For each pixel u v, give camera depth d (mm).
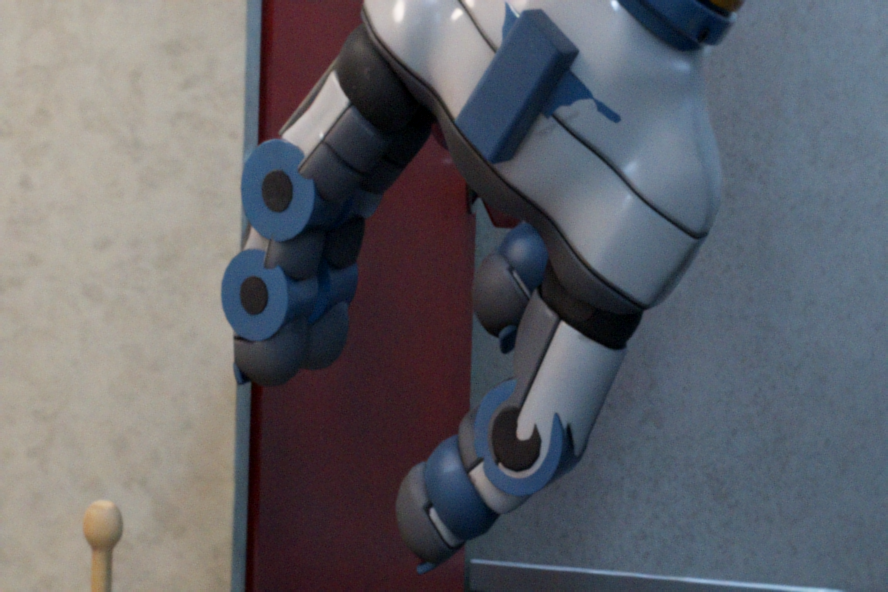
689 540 1359
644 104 658
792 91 1336
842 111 1333
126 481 791
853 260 1337
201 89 780
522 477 685
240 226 781
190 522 789
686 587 1357
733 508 1354
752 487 1352
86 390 791
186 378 786
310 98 696
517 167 660
